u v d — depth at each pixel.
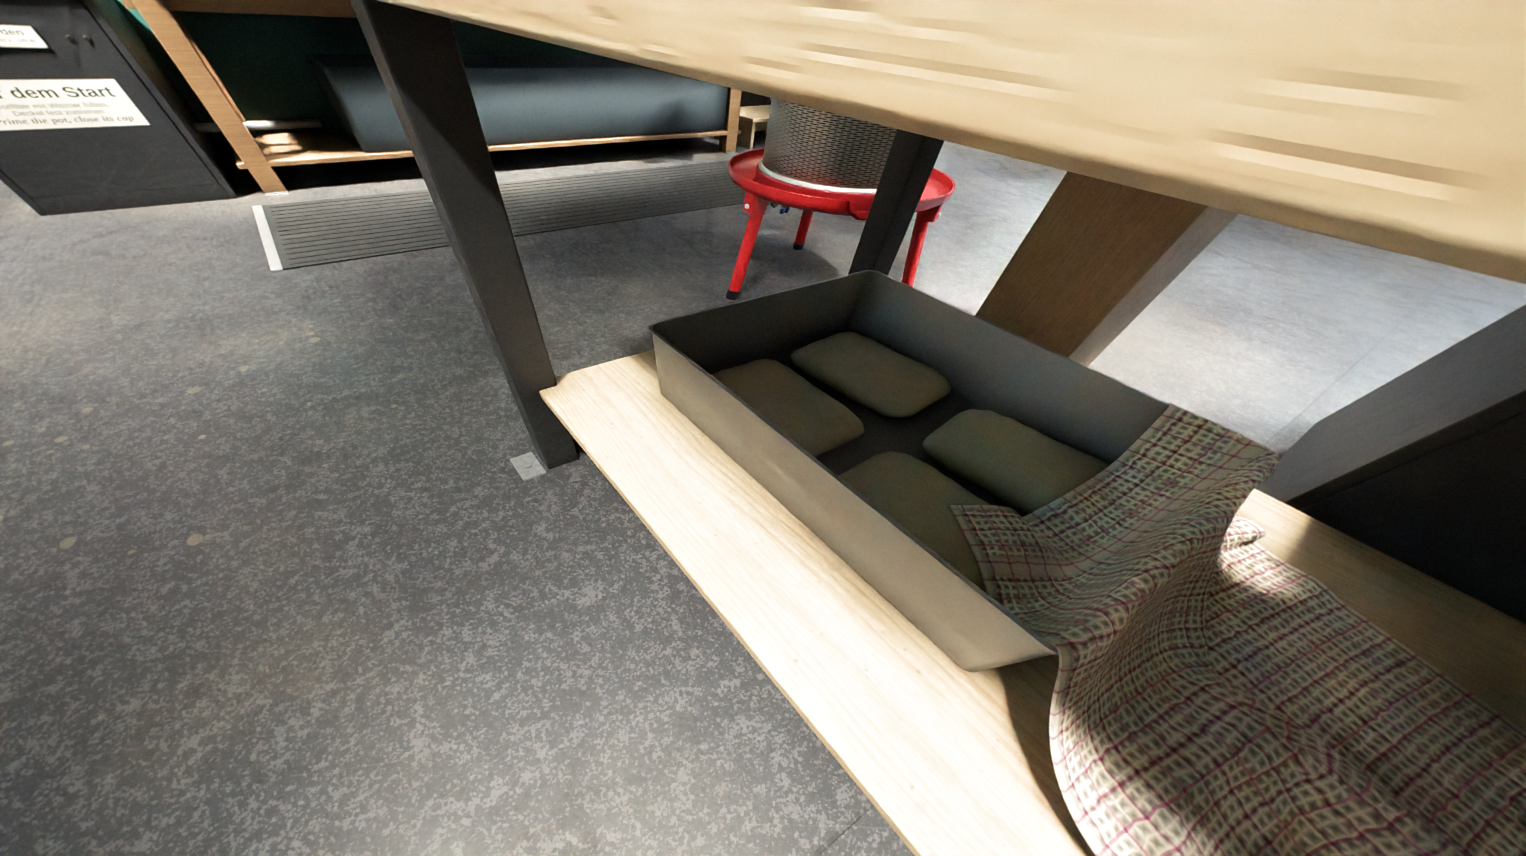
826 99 0.062
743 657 0.602
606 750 0.521
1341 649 0.452
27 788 0.470
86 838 0.446
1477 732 0.404
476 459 0.822
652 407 0.658
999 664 0.374
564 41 0.105
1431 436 0.525
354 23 1.824
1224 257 1.775
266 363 0.983
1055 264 0.789
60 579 0.625
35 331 1.018
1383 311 1.498
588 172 2.106
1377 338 1.358
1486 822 0.357
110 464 0.769
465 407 0.919
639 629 0.621
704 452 0.599
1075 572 0.462
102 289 1.158
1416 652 0.456
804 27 0.060
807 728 0.548
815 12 0.058
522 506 0.755
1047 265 0.799
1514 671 0.448
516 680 0.567
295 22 1.748
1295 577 0.506
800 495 0.491
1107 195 0.695
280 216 1.538
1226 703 0.373
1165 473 0.513
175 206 1.560
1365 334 1.372
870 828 0.484
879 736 0.377
